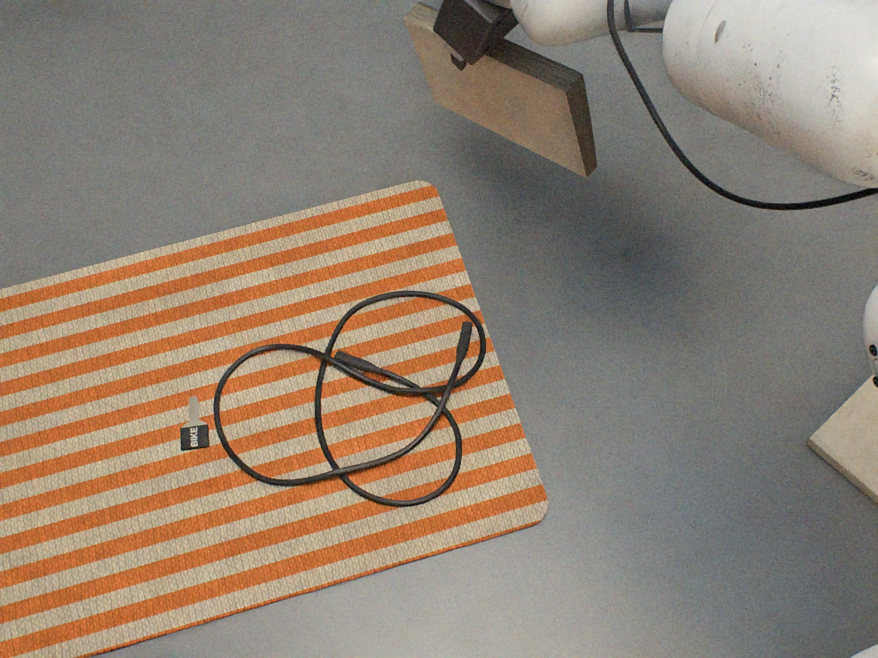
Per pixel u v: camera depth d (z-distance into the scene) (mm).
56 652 967
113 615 980
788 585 972
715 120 1205
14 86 1267
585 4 714
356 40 1278
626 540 996
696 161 1181
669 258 1128
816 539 990
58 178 1205
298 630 971
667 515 1005
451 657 955
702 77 598
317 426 1049
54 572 1000
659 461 1029
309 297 1120
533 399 1063
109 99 1253
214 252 1149
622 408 1055
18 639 974
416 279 1124
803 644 948
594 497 1016
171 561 1000
